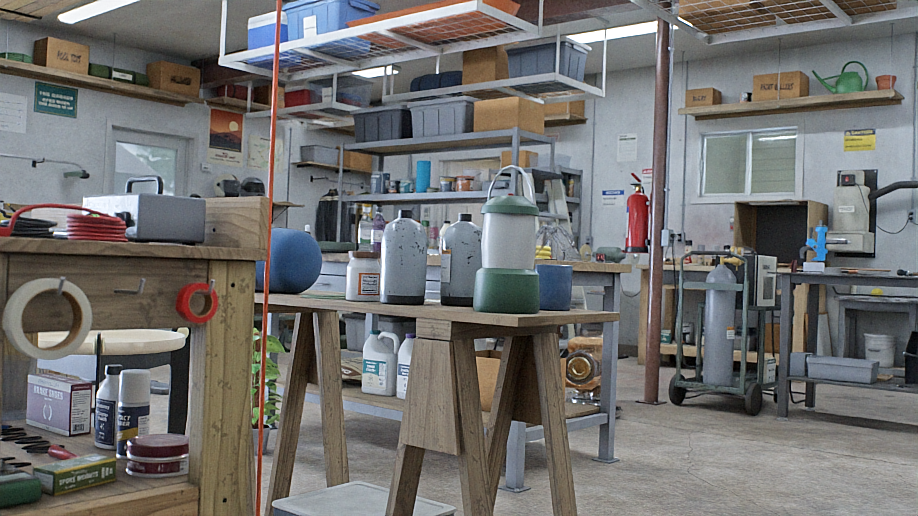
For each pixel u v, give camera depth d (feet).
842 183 21.932
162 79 26.515
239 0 21.519
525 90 22.288
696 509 9.585
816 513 9.565
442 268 5.921
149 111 27.311
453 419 5.151
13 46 23.925
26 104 24.250
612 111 27.587
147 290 3.962
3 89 23.744
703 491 10.397
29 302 3.536
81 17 22.796
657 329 17.319
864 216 21.827
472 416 5.250
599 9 18.335
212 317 4.236
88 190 25.780
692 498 10.054
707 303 16.794
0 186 23.751
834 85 23.124
